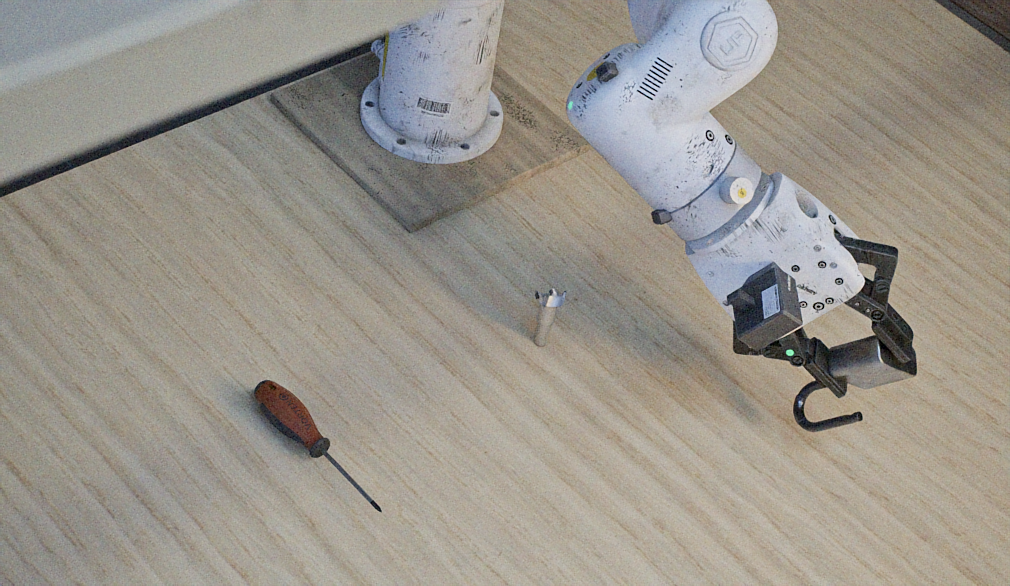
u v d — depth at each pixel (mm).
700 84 1346
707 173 1376
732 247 1411
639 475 1512
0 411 1478
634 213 1725
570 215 1712
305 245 1645
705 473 1522
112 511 1425
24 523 1408
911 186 1798
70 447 1462
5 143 228
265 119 1752
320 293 1607
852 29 1959
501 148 1747
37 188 1653
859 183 1792
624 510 1486
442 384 1553
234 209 1665
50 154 234
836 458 1550
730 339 1629
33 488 1431
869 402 1598
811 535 1491
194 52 239
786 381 1603
